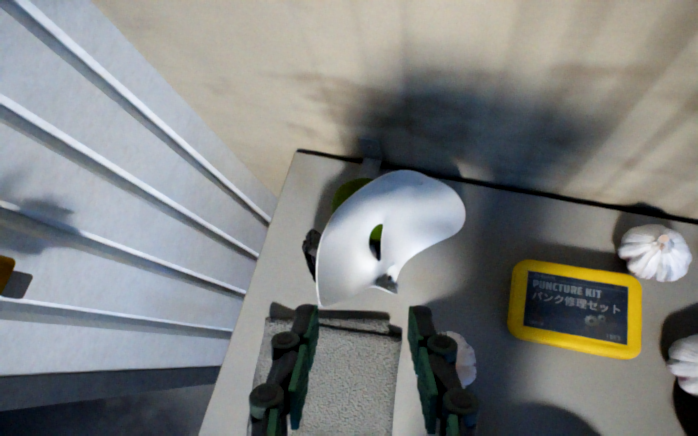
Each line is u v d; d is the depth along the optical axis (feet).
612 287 1.252
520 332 1.264
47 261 1.241
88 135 1.286
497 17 0.844
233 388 1.488
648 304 1.302
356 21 0.973
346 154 1.724
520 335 1.263
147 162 1.552
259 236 2.601
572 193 1.471
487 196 1.525
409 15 0.908
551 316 1.261
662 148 1.087
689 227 1.349
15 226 1.147
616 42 0.817
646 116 0.990
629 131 1.061
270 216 2.694
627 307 1.226
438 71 1.059
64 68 1.166
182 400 4.284
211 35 1.193
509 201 1.502
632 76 0.887
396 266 1.479
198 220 1.980
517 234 1.458
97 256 1.418
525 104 1.081
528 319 1.272
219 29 1.155
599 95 0.970
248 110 1.594
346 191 1.398
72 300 1.356
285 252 1.620
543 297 1.284
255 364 1.501
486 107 1.143
